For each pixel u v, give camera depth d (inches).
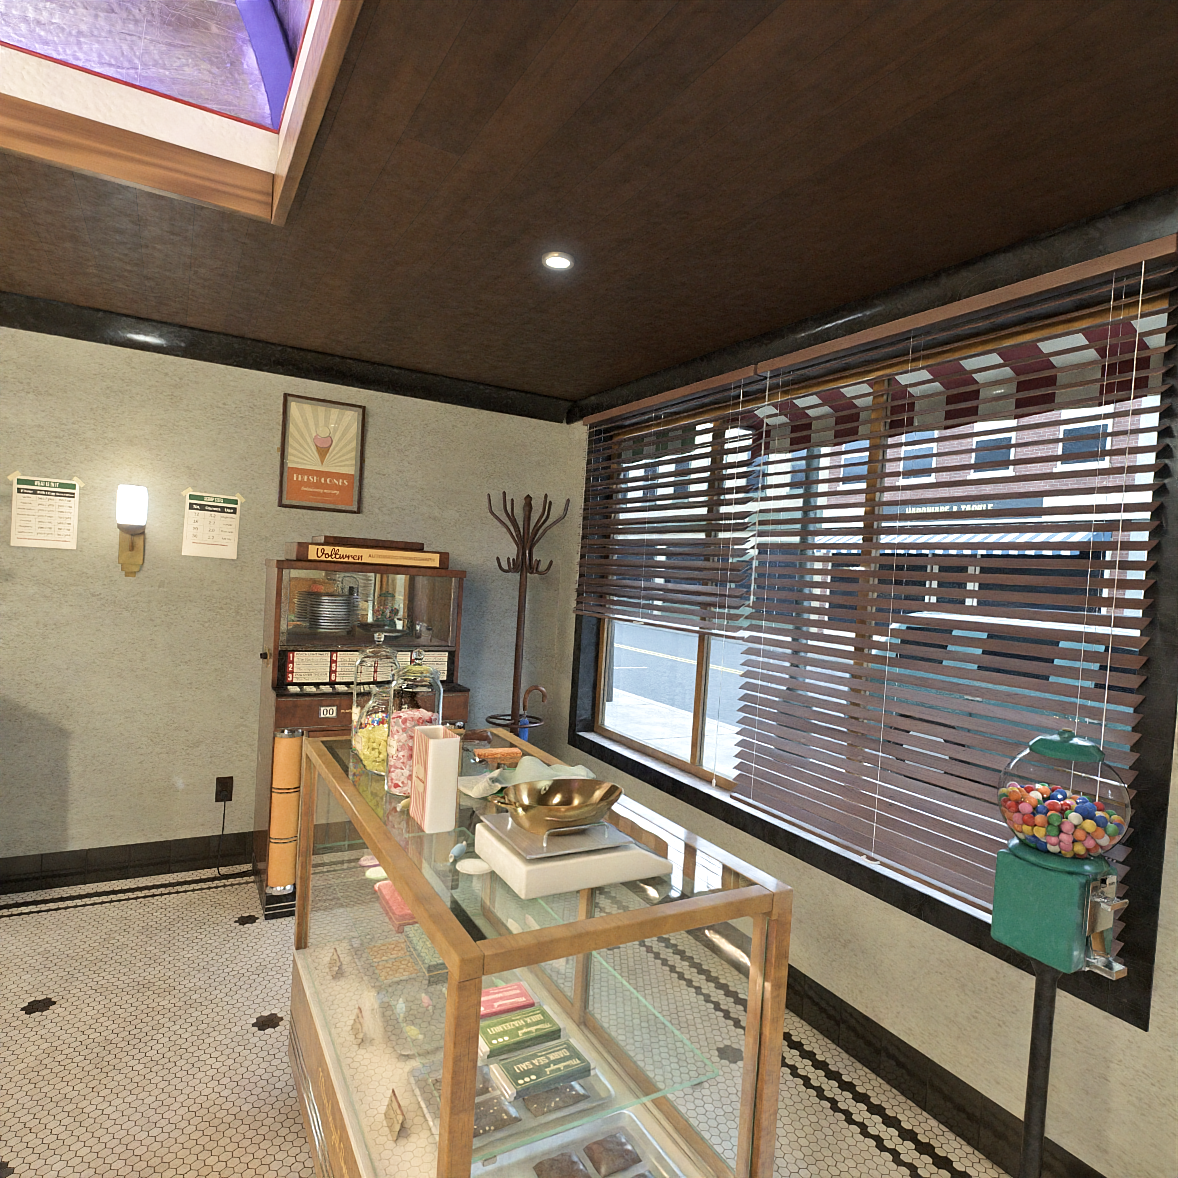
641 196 70.21
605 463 143.90
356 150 65.37
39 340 115.86
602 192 69.92
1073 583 68.94
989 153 59.96
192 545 127.75
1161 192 63.64
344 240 84.09
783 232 75.60
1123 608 64.81
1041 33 46.94
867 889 89.09
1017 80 51.32
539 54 51.73
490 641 155.92
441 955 38.06
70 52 72.47
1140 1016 64.04
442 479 148.82
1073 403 69.54
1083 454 69.05
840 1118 79.65
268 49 77.34
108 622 122.48
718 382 114.04
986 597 75.99
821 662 95.70
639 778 132.40
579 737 152.01
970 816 77.66
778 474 102.70
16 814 117.93
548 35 49.83
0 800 116.82
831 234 75.38
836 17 46.68
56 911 113.39
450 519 150.11
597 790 50.17
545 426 159.26
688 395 121.37
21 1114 73.10
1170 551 63.47
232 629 131.66
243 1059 83.01
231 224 81.80
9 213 82.55
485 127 60.73
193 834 130.50
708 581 114.80
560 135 61.19
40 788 119.27
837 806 91.69
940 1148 76.24
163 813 128.03
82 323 116.50
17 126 68.52
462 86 55.71
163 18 74.43
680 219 74.22
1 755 116.55
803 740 97.04
